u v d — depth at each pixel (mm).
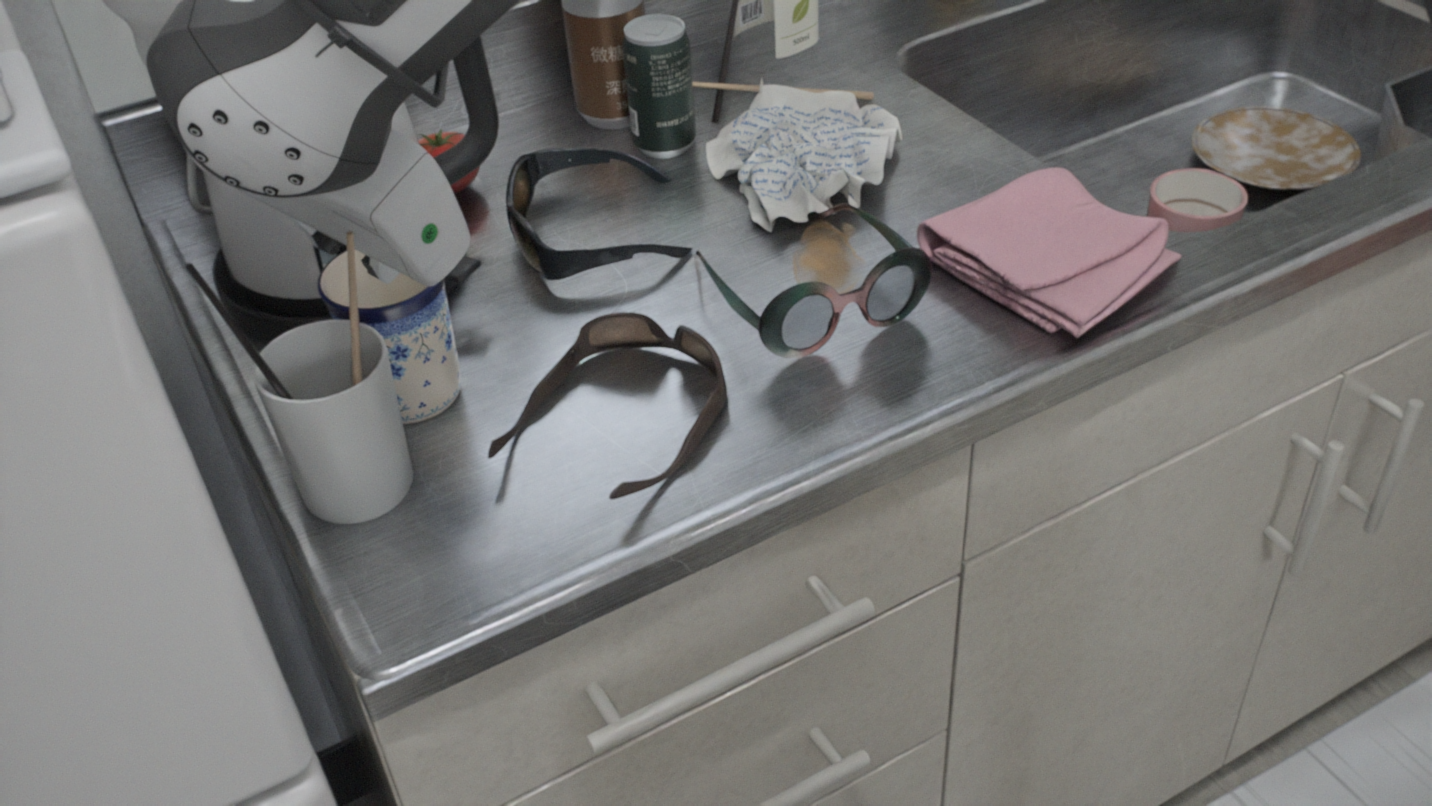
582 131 1194
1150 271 967
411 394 889
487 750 850
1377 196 1048
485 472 868
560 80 1237
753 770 1023
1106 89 1450
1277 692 1481
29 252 491
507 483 859
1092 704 1260
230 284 1014
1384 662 1603
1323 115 1490
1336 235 1009
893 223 1057
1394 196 1047
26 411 524
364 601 790
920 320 962
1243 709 1458
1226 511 1183
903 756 1130
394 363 870
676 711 850
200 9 542
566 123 1206
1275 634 1389
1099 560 1116
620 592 806
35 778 624
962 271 984
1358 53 1478
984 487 974
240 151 560
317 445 791
